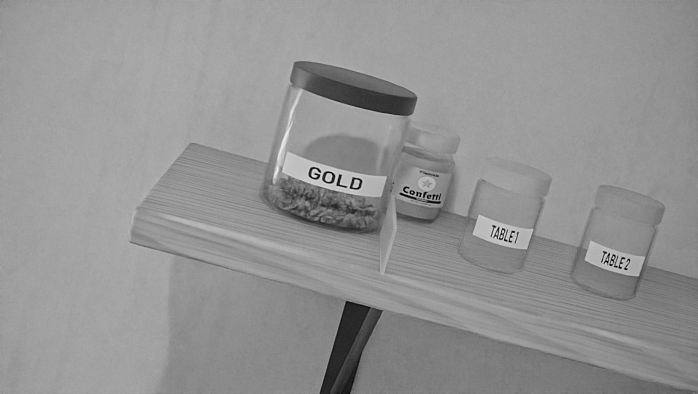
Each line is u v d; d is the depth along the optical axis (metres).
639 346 0.652
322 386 0.874
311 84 0.690
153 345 0.873
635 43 0.821
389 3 0.818
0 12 0.823
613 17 0.818
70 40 0.827
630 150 0.837
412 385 0.876
